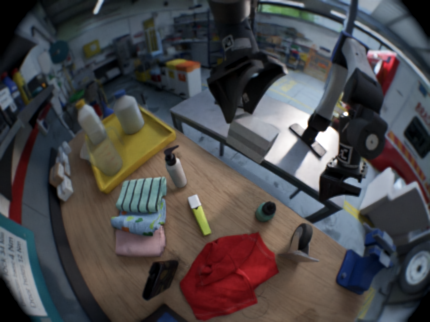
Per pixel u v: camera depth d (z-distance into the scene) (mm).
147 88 2928
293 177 428
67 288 117
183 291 243
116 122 632
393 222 633
